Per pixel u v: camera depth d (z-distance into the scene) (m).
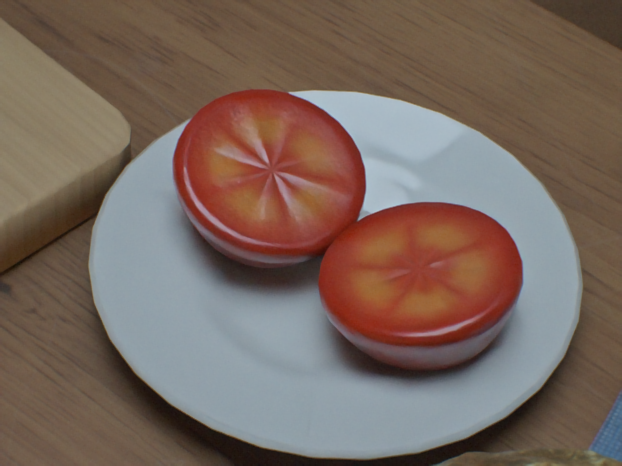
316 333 0.491
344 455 0.449
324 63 0.577
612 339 0.505
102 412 0.475
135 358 0.466
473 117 0.564
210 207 0.483
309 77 0.572
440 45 0.588
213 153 0.493
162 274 0.491
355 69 0.576
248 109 0.503
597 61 0.587
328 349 0.488
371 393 0.467
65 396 0.478
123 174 0.512
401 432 0.457
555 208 0.514
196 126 0.495
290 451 0.450
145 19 0.587
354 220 0.493
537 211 0.514
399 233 0.487
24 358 0.486
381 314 0.464
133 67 0.570
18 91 0.527
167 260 0.495
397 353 0.459
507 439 0.478
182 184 0.485
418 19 0.596
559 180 0.547
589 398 0.489
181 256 0.497
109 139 0.515
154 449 0.468
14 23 0.581
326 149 0.503
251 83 0.569
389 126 0.536
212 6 0.594
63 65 0.569
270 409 0.460
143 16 0.588
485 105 0.569
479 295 0.464
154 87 0.564
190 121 0.496
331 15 0.594
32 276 0.506
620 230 0.534
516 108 0.569
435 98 0.569
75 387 0.480
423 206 0.493
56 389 0.479
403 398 0.466
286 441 0.452
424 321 0.459
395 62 0.580
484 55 0.586
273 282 0.503
